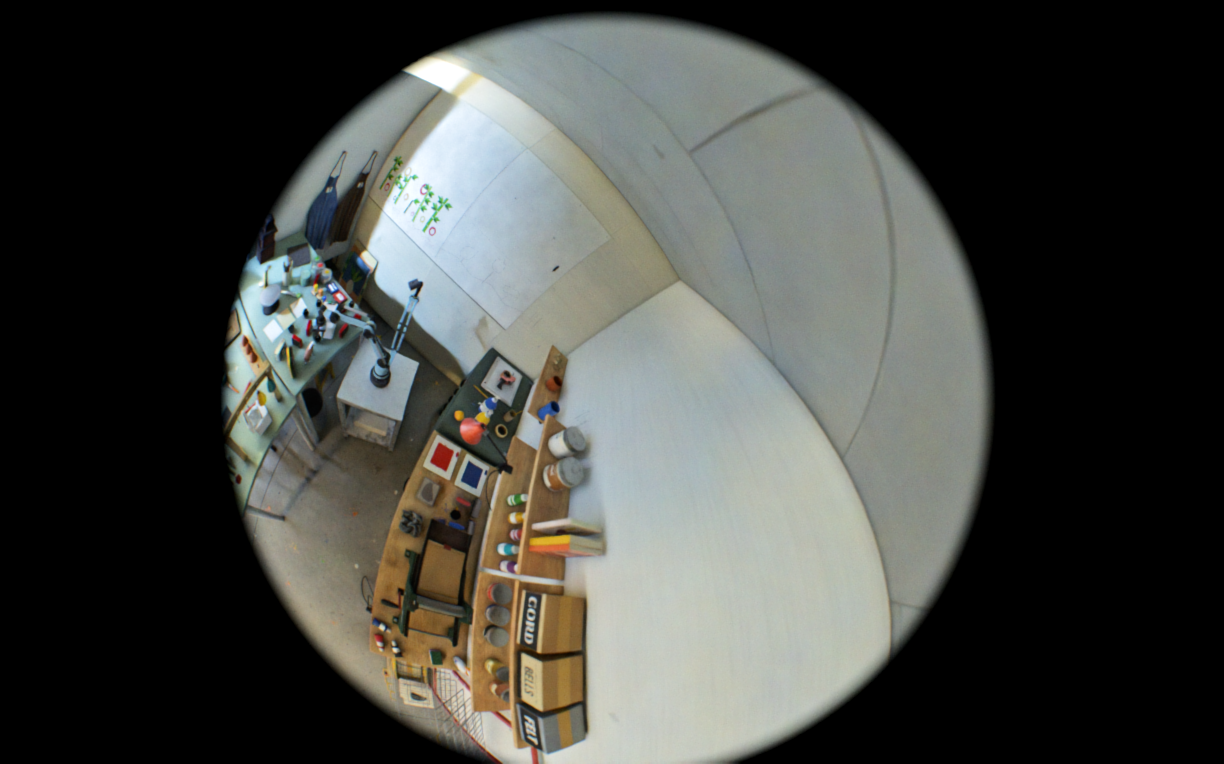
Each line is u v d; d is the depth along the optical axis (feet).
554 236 4.327
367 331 2.115
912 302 0.192
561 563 2.197
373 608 0.975
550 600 1.453
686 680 0.701
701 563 1.456
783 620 0.707
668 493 2.117
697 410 2.529
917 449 0.283
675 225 2.418
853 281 0.469
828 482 1.134
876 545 0.530
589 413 3.954
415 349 6.145
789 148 0.270
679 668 0.825
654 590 1.507
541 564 1.987
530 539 2.070
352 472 2.948
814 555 0.893
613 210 3.954
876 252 0.260
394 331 5.469
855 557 0.623
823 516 1.021
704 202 1.282
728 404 2.286
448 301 5.177
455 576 2.313
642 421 3.012
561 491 2.873
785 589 0.878
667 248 3.952
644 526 2.032
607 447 3.128
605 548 2.108
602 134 1.517
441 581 2.065
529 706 0.540
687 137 0.690
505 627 1.721
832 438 1.241
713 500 1.772
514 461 3.563
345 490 2.563
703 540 1.587
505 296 5.294
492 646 1.379
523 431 5.358
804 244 0.650
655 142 0.997
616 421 3.357
